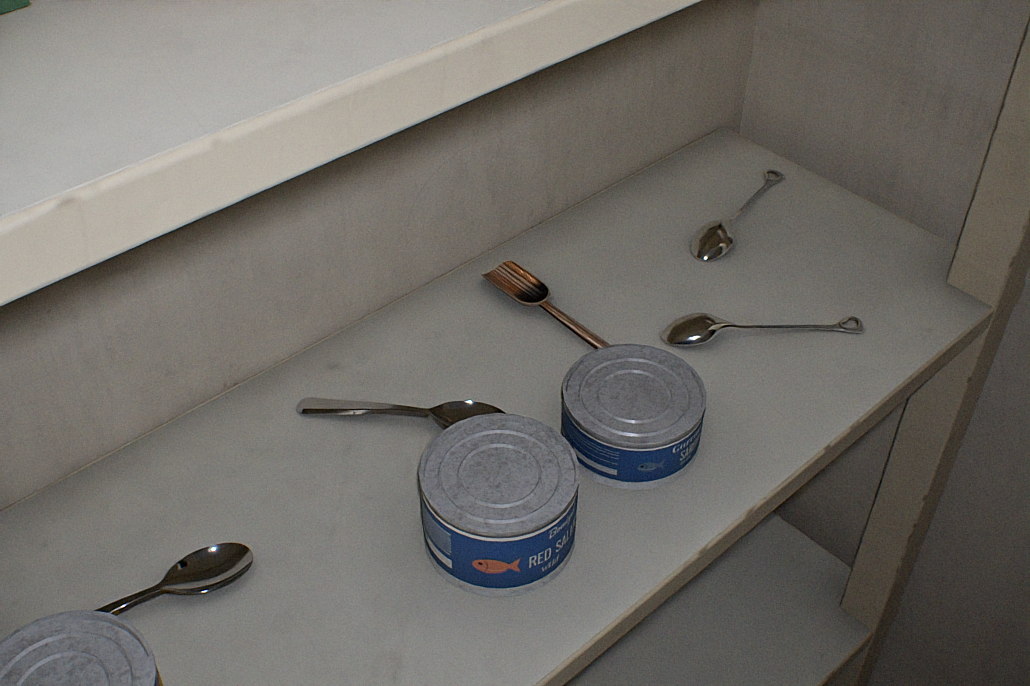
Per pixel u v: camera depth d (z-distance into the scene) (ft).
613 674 3.424
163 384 2.319
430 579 2.071
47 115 0.926
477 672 1.926
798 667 3.453
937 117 2.887
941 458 3.041
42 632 1.559
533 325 2.616
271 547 2.117
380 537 2.141
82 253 0.874
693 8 2.946
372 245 2.548
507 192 2.789
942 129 2.892
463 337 2.579
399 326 2.603
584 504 2.213
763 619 3.584
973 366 2.821
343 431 2.348
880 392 2.469
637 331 2.607
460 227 2.730
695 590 3.665
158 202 0.900
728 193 3.042
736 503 2.223
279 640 1.965
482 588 2.034
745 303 2.692
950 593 3.603
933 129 2.912
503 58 1.094
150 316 2.209
